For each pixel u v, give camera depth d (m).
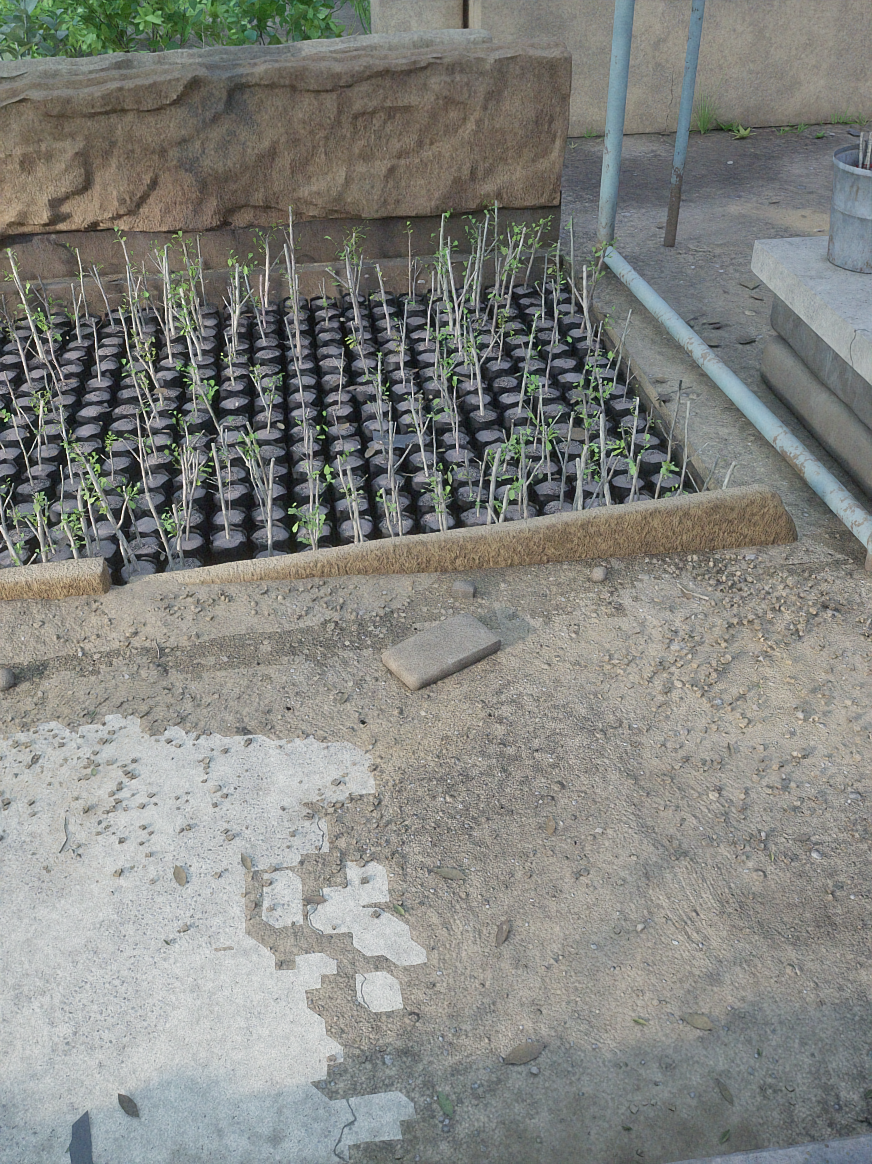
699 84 4.607
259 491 2.453
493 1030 1.307
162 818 1.591
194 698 1.798
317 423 2.762
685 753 1.677
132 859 1.530
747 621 1.950
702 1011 1.321
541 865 1.505
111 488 2.459
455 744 1.698
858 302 2.245
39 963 1.396
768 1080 1.250
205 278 3.386
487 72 3.174
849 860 1.510
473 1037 1.300
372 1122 1.221
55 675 1.849
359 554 2.031
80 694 1.810
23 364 2.873
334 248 3.469
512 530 2.045
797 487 2.318
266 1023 1.322
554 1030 1.304
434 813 1.586
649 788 1.618
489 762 1.666
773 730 1.722
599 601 1.989
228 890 1.484
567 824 1.563
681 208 3.872
